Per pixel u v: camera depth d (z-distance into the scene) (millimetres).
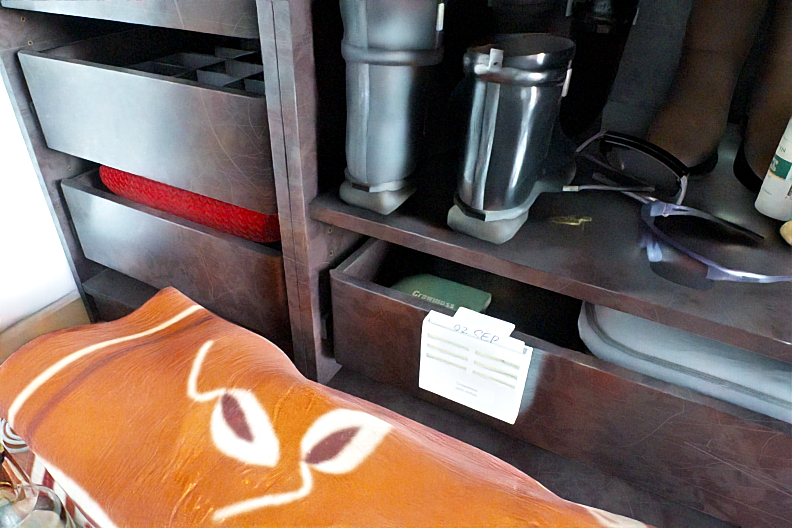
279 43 486
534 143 471
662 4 805
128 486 517
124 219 770
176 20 543
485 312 760
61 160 825
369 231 554
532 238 525
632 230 543
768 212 571
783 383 469
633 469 547
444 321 551
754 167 627
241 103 556
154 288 913
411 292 720
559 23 888
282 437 543
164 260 772
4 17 695
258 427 549
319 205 571
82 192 790
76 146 739
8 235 805
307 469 523
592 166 675
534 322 744
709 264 431
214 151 611
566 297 793
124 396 575
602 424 537
